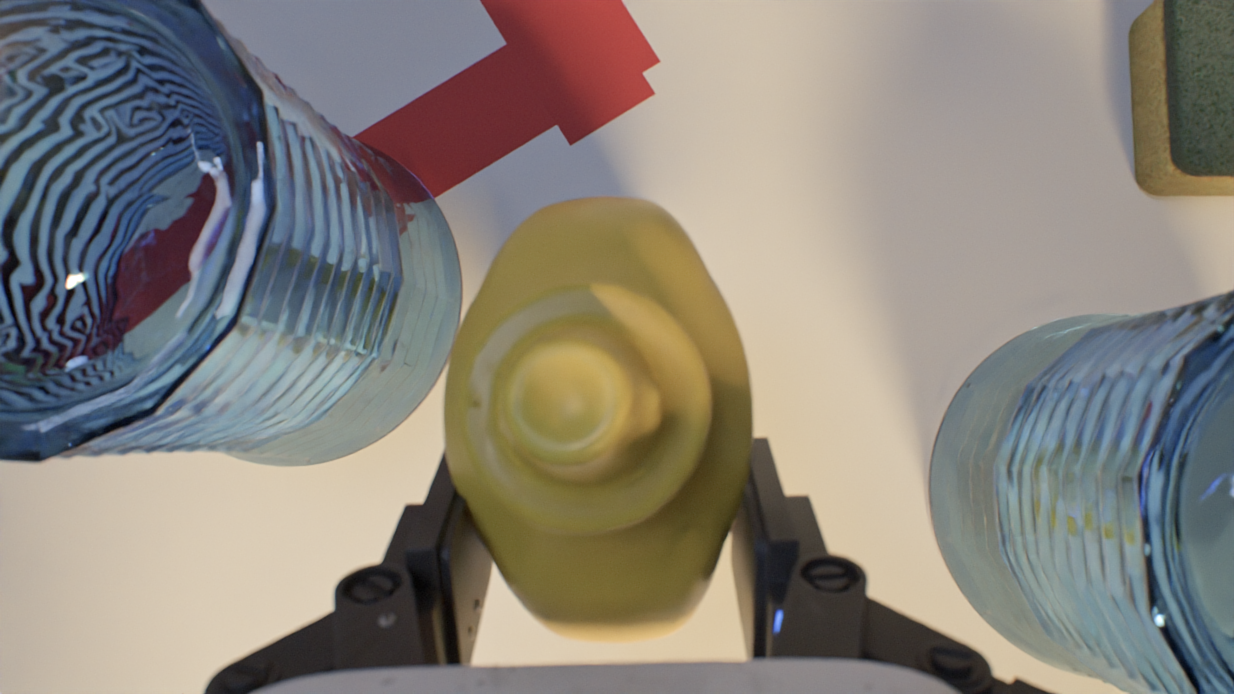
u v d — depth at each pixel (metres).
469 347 0.167
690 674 0.117
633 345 0.144
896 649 0.139
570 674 0.118
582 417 0.127
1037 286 0.314
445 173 0.329
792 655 0.130
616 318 0.147
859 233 0.319
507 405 0.126
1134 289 0.312
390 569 0.152
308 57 0.337
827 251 0.319
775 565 0.154
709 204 0.323
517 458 0.144
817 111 0.324
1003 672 0.301
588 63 0.330
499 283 0.173
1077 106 0.320
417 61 0.334
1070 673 0.300
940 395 0.311
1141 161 0.309
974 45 0.324
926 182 0.319
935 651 0.137
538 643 0.310
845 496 0.309
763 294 0.318
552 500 0.144
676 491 0.145
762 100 0.326
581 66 0.330
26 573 0.321
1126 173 0.316
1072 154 0.318
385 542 0.316
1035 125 0.320
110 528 0.322
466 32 0.334
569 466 0.126
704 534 0.166
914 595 0.305
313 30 0.338
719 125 0.326
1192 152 0.284
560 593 0.170
